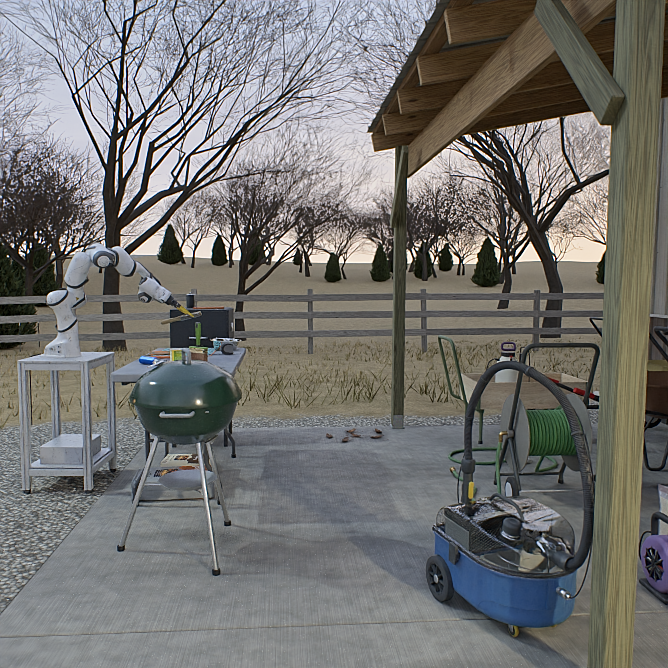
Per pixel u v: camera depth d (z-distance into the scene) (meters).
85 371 3.479
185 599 2.372
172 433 2.589
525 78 2.589
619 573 1.739
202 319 4.460
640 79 1.624
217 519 3.168
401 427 5.152
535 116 5.081
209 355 3.876
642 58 1.619
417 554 2.777
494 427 5.214
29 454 3.540
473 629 2.181
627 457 1.711
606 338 1.739
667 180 5.434
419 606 2.333
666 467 4.114
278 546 2.851
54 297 3.540
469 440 2.495
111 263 3.611
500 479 3.841
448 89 3.866
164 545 2.853
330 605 2.335
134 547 2.830
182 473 2.899
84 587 2.459
